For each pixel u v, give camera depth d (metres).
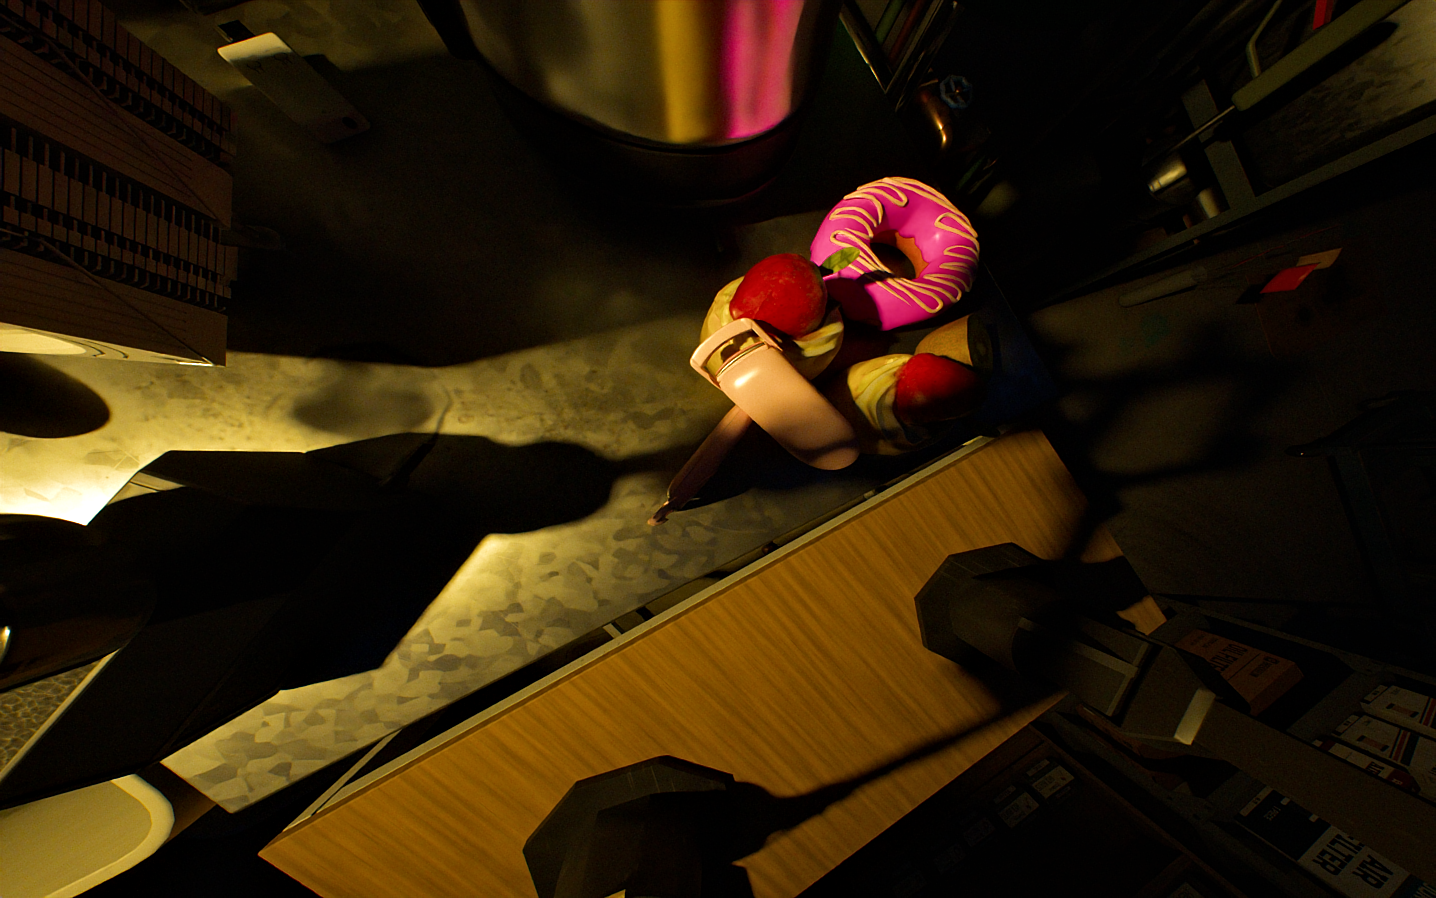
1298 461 1.592
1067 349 1.304
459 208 0.159
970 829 1.109
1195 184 0.880
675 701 0.331
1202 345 1.443
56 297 0.083
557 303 0.169
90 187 0.086
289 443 0.150
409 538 0.160
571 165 0.150
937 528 0.382
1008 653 0.312
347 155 0.150
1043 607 0.313
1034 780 1.157
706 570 0.189
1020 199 0.667
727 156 0.137
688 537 0.186
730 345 0.149
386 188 0.153
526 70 0.109
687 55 0.100
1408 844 0.142
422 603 0.162
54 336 0.087
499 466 0.167
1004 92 0.689
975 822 1.120
